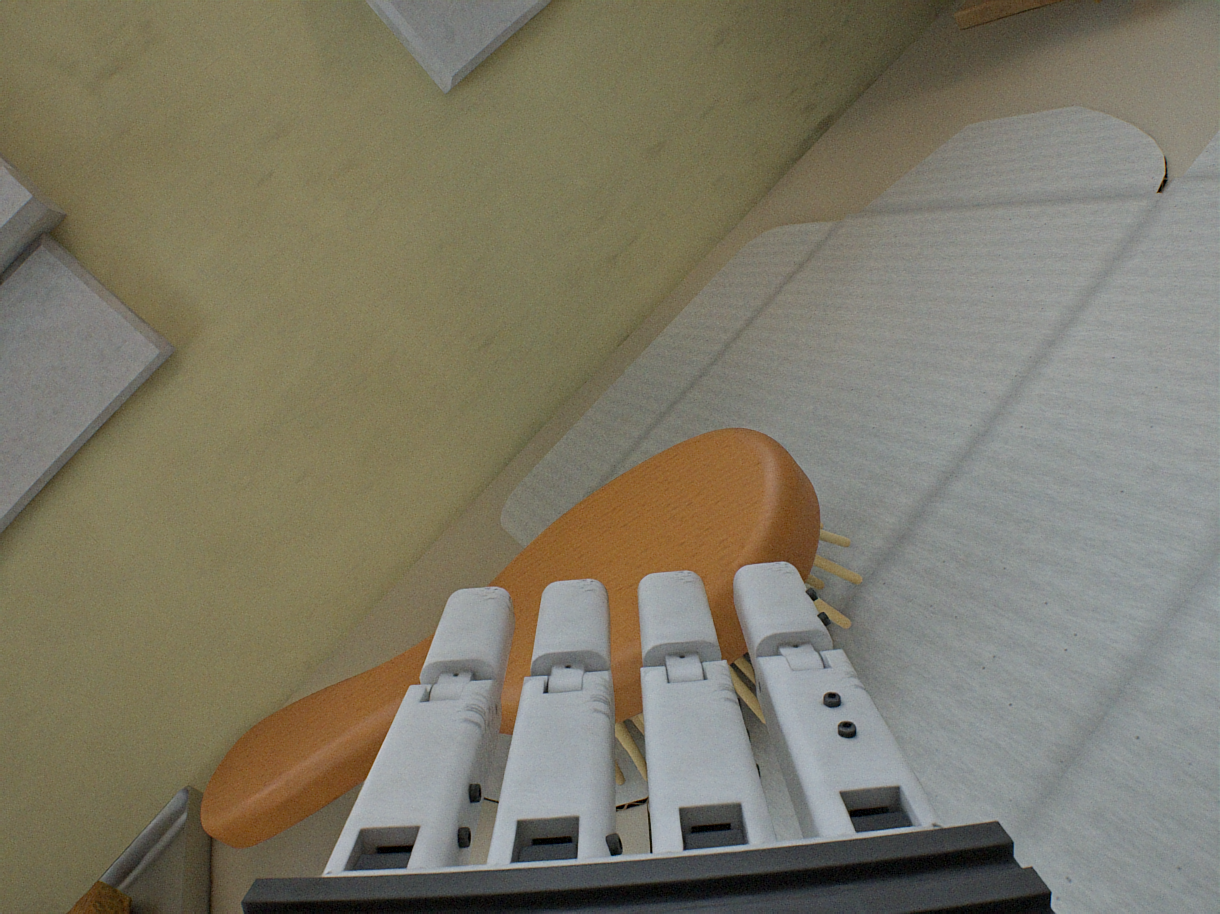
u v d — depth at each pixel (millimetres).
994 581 183
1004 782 149
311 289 384
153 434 366
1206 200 220
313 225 378
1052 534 181
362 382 404
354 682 257
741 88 461
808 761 102
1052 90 333
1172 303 203
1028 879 63
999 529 192
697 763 103
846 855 69
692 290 438
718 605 171
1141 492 173
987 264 271
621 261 452
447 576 386
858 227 355
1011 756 152
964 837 70
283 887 71
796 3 465
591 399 423
